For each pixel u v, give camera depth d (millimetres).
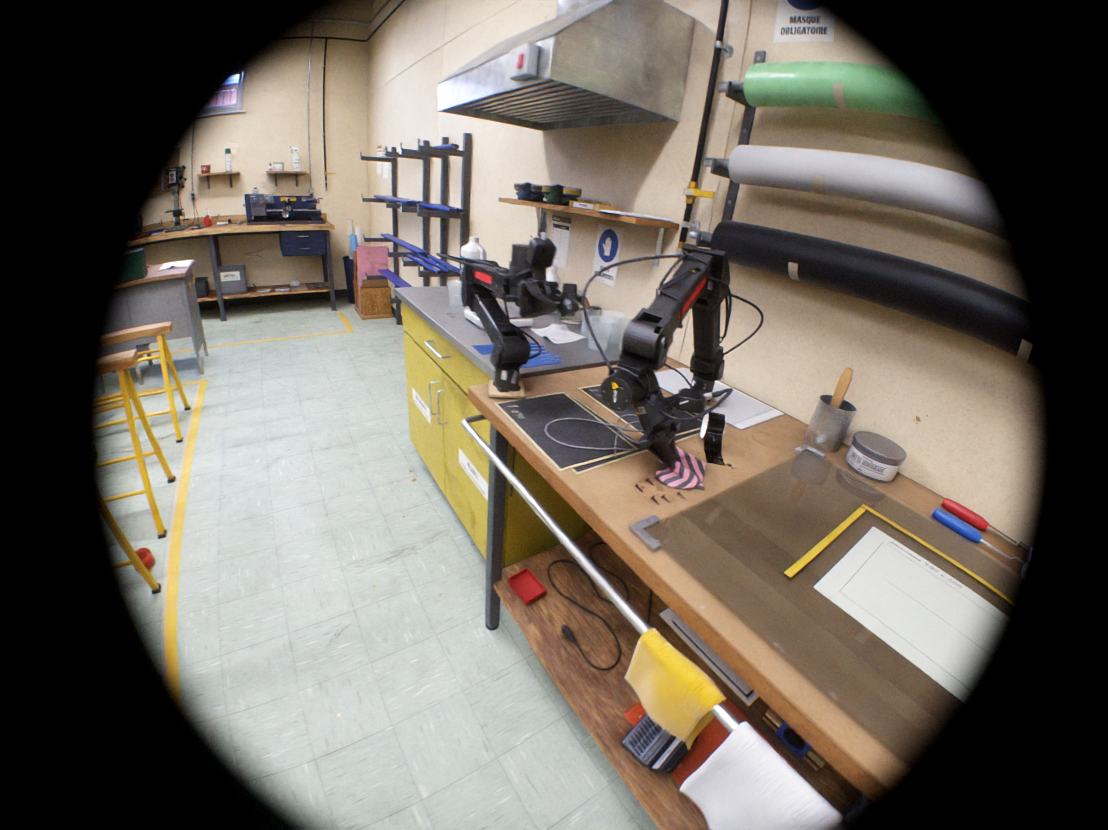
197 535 1586
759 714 1044
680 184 1295
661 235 1393
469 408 1446
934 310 715
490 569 1309
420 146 2222
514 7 1794
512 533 1456
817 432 974
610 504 705
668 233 1374
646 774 897
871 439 915
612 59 1028
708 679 506
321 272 4771
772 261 966
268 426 2374
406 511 1923
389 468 2188
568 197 1567
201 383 2721
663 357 712
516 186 1815
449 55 2431
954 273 691
